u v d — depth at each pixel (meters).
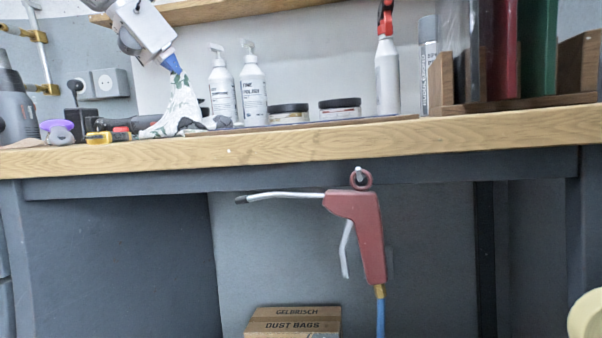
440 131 0.395
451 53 0.466
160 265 0.876
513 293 0.955
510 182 0.923
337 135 0.420
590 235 0.406
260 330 0.956
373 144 0.413
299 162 0.471
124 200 0.773
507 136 0.382
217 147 0.456
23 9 1.184
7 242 0.578
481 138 0.387
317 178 0.469
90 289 0.680
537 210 0.759
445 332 1.035
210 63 1.046
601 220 0.402
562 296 0.676
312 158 0.431
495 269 0.981
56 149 0.508
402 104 0.946
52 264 0.613
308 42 0.977
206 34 1.036
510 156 0.416
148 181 0.524
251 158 0.448
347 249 1.064
